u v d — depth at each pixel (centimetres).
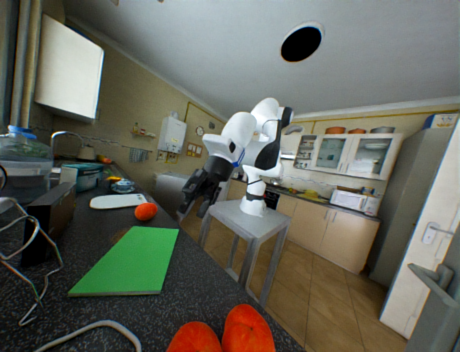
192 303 25.3
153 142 233.4
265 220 68.3
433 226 92.1
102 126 177.9
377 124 189.6
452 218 88.0
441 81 132.9
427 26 93.6
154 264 31.4
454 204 87.9
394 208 146.7
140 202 63.6
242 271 53.0
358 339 89.4
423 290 92.9
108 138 185.5
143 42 156.8
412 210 135.7
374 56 121.2
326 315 101.4
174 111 239.8
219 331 21.9
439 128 129.7
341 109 214.0
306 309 103.0
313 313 101.0
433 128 132.0
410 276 96.8
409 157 148.4
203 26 124.2
